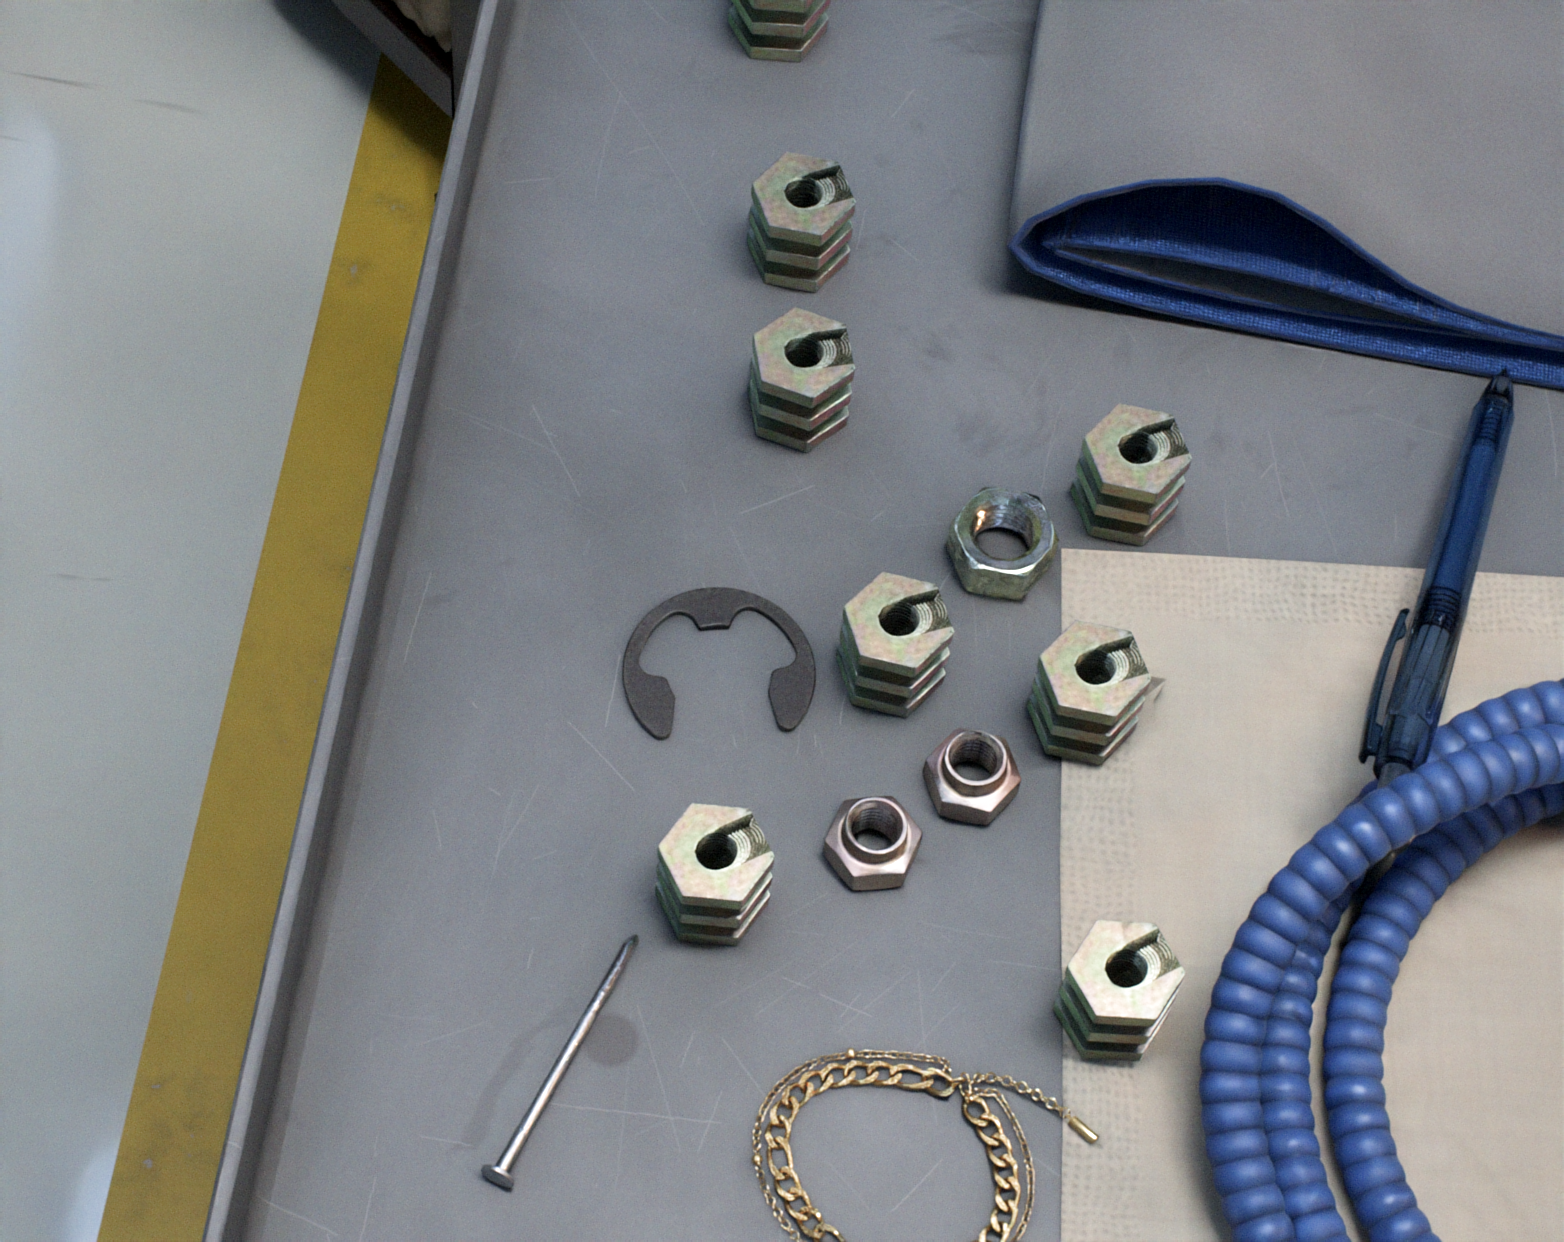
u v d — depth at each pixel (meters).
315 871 0.784
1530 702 0.803
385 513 0.811
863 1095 0.778
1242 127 0.842
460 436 0.852
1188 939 0.798
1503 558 0.849
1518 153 0.885
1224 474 0.856
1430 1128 0.780
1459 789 0.760
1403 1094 0.783
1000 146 0.898
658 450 0.852
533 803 0.807
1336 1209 0.760
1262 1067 0.773
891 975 0.792
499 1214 0.762
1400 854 0.800
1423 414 0.867
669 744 0.816
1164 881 0.804
